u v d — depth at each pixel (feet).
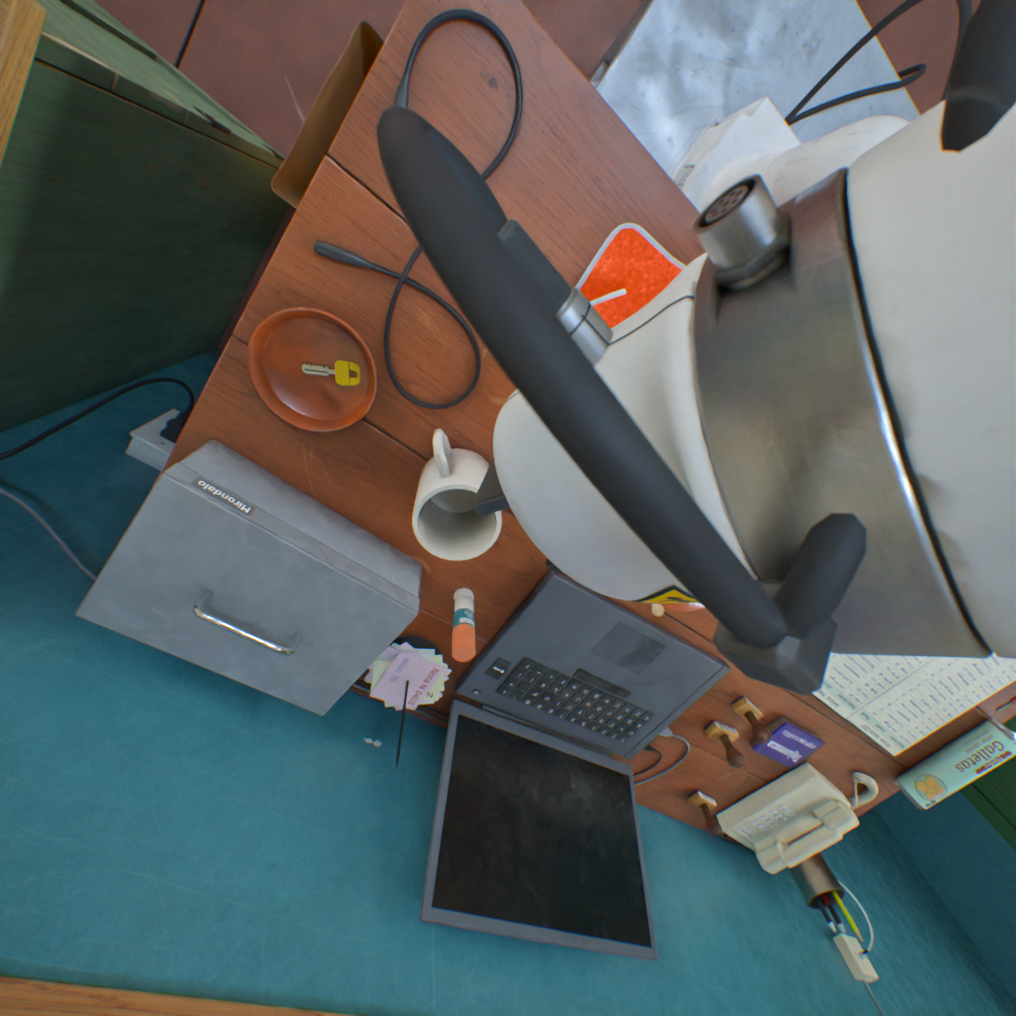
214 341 3.458
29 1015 0.959
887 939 3.498
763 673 0.207
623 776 2.356
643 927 1.920
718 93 1.668
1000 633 0.178
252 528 1.337
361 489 1.633
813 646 0.198
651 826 2.715
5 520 1.675
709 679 2.243
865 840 4.670
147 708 1.526
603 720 2.277
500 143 1.232
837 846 4.144
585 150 1.261
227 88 2.925
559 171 1.276
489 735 2.041
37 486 1.846
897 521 0.168
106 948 1.108
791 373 0.182
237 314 3.503
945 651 0.206
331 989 1.309
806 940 2.858
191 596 1.415
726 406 0.200
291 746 1.733
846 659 2.313
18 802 1.191
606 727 2.305
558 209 1.317
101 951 1.100
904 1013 2.950
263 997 1.213
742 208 0.192
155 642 1.475
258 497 1.428
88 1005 1.014
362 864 1.593
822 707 2.549
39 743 1.298
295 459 1.555
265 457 1.539
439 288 1.372
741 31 1.597
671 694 2.257
